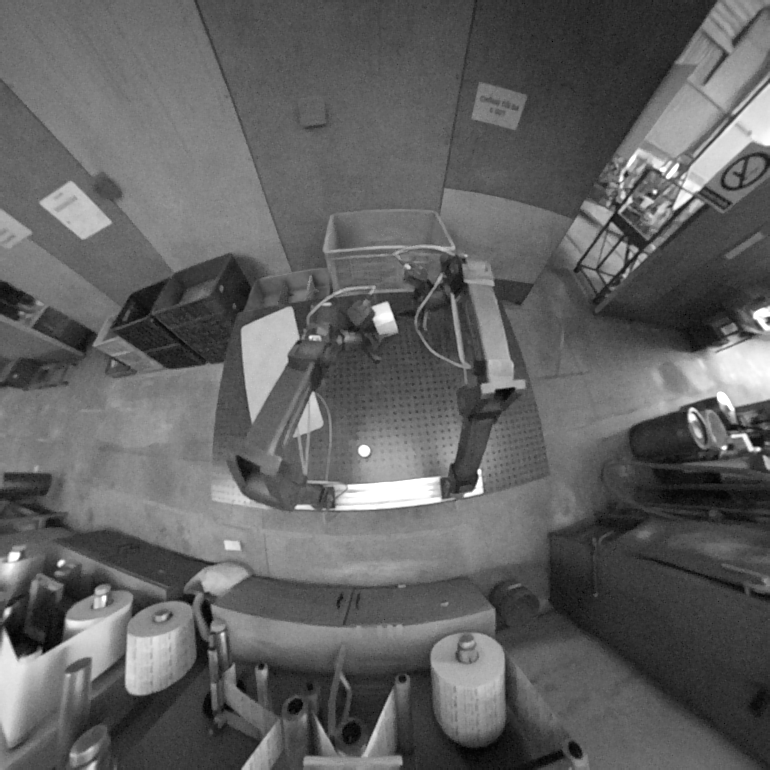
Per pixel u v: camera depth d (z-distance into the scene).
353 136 0.682
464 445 0.458
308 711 0.256
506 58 0.352
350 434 0.745
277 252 1.306
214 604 0.616
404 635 0.620
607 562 0.640
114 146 0.391
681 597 0.301
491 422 0.410
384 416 0.770
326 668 0.530
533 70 0.368
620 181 1.570
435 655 0.463
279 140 0.636
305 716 0.242
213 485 0.647
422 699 0.400
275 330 0.900
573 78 0.356
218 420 0.747
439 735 0.274
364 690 0.448
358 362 0.846
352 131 0.658
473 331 0.375
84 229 0.609
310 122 0.577
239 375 0.823
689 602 0.275
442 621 0.647
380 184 0.955
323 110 0.548
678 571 0.339
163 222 0.808
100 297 1.076
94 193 0.498
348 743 0.188
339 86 0.466
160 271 1.116
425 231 1.206
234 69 0.339
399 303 0.957
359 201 1.050
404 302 0.959
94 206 0.544
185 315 1.072
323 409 0.776
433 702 0.354
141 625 0.373
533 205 0.992
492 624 0.621
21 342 1.126
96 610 0.343
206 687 0.348
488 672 0.350
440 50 0.357
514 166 0.781
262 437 0.273
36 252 0.560
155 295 1.228
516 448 0.723
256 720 0.268
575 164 0.677
